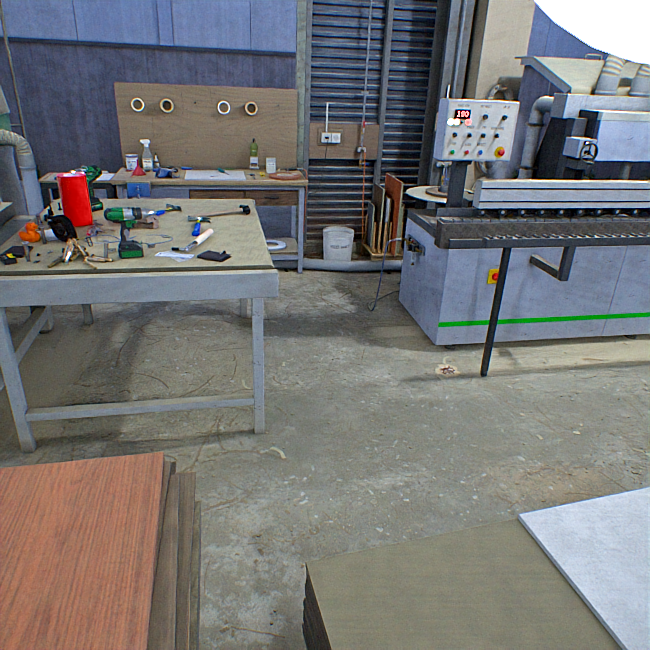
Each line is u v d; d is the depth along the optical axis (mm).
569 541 1665
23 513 1493
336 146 5129
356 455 2657
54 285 2254
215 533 2175
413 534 2215
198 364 3397
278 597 1924
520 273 3533
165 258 2480
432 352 3682
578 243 3105
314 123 5001
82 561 1359
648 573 1568
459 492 2451
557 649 1365
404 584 1520
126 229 2420
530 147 3904
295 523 2241
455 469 2594
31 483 1600
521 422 2974
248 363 3435
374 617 1423
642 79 3513
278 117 4890
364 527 2238
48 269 2286
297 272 5005
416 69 5049
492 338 3283
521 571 1577
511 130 3135
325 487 2443
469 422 2953
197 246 2665
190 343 3648
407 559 1598
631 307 3835
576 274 3623
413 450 2711
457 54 4514
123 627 1205
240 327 3905
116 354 3467
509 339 3744
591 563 1592
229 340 3712
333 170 5303
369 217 5355
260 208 7237
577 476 2586
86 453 2583
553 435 2878
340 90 5016
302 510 2309
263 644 1765
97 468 1671
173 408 2616
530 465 2645
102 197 7419
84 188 2845
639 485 2547
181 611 1325
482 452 2721
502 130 3125
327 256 5143
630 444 2835
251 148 4818
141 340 3656
